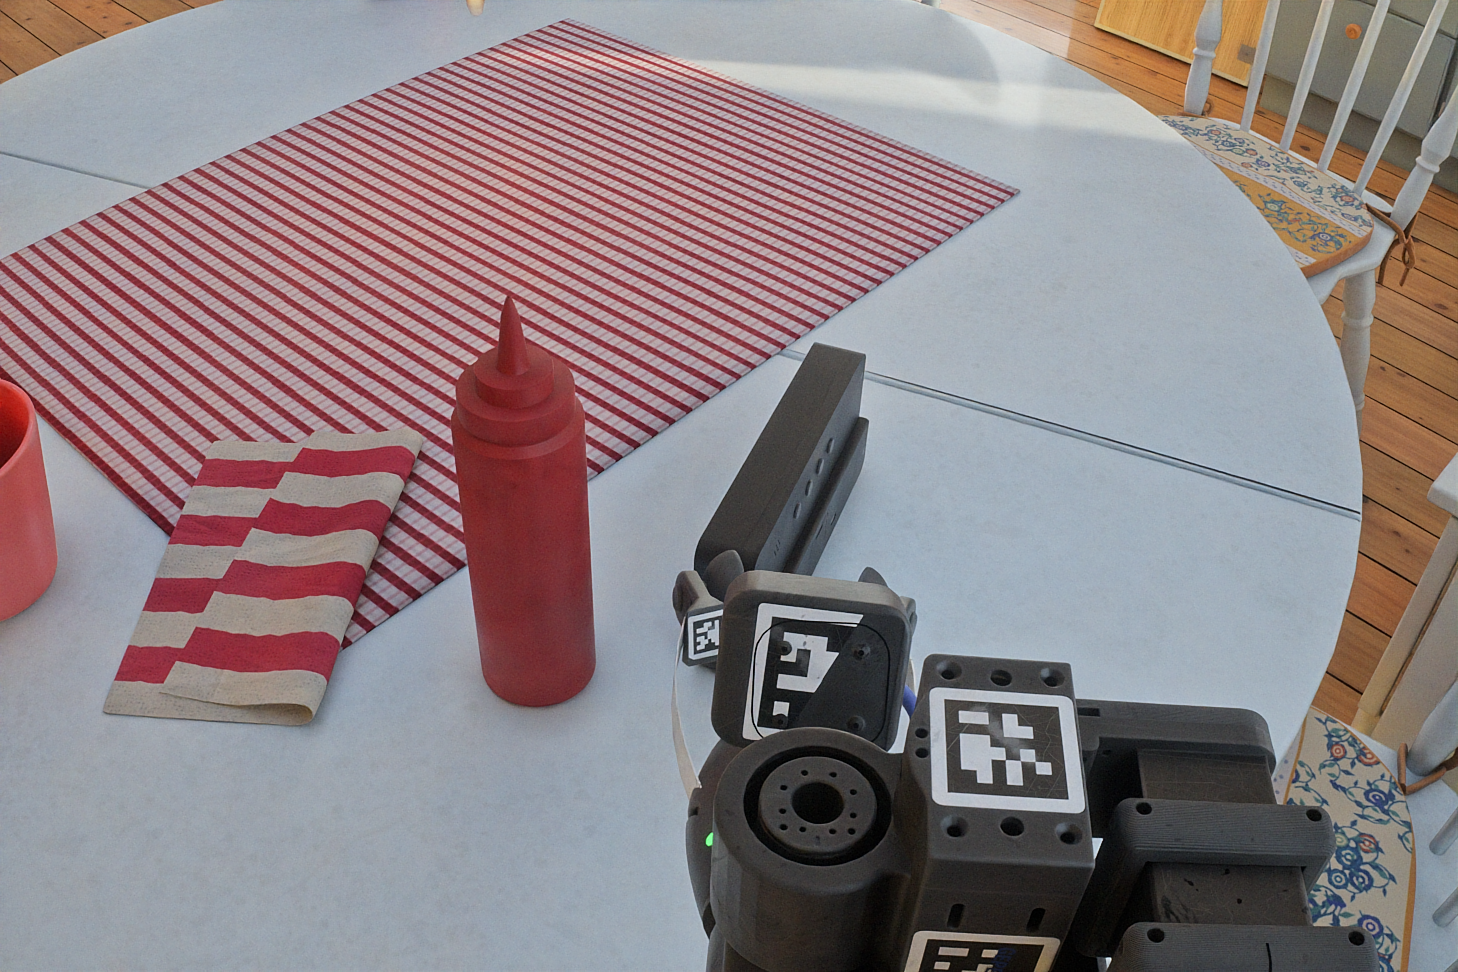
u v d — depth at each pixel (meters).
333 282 0.899
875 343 0.875
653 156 1.057
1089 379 0.858
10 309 0.861
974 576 0.715
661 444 0.786
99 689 0.620
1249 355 0.891
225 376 0.813
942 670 0.285
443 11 1.284
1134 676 0.666
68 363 0.816
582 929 0.543
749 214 0.993
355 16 1.271
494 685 0.629
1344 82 2.835
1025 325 0.901
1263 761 0.286
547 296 0.896
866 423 0.754
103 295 0.877
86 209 0.971
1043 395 0.842
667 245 0.953
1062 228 1.006
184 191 0.989
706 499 0.751
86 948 0.513
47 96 1.129
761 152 1.069
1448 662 1.271
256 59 1.188
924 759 0.265
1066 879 0.250
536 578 0.575
